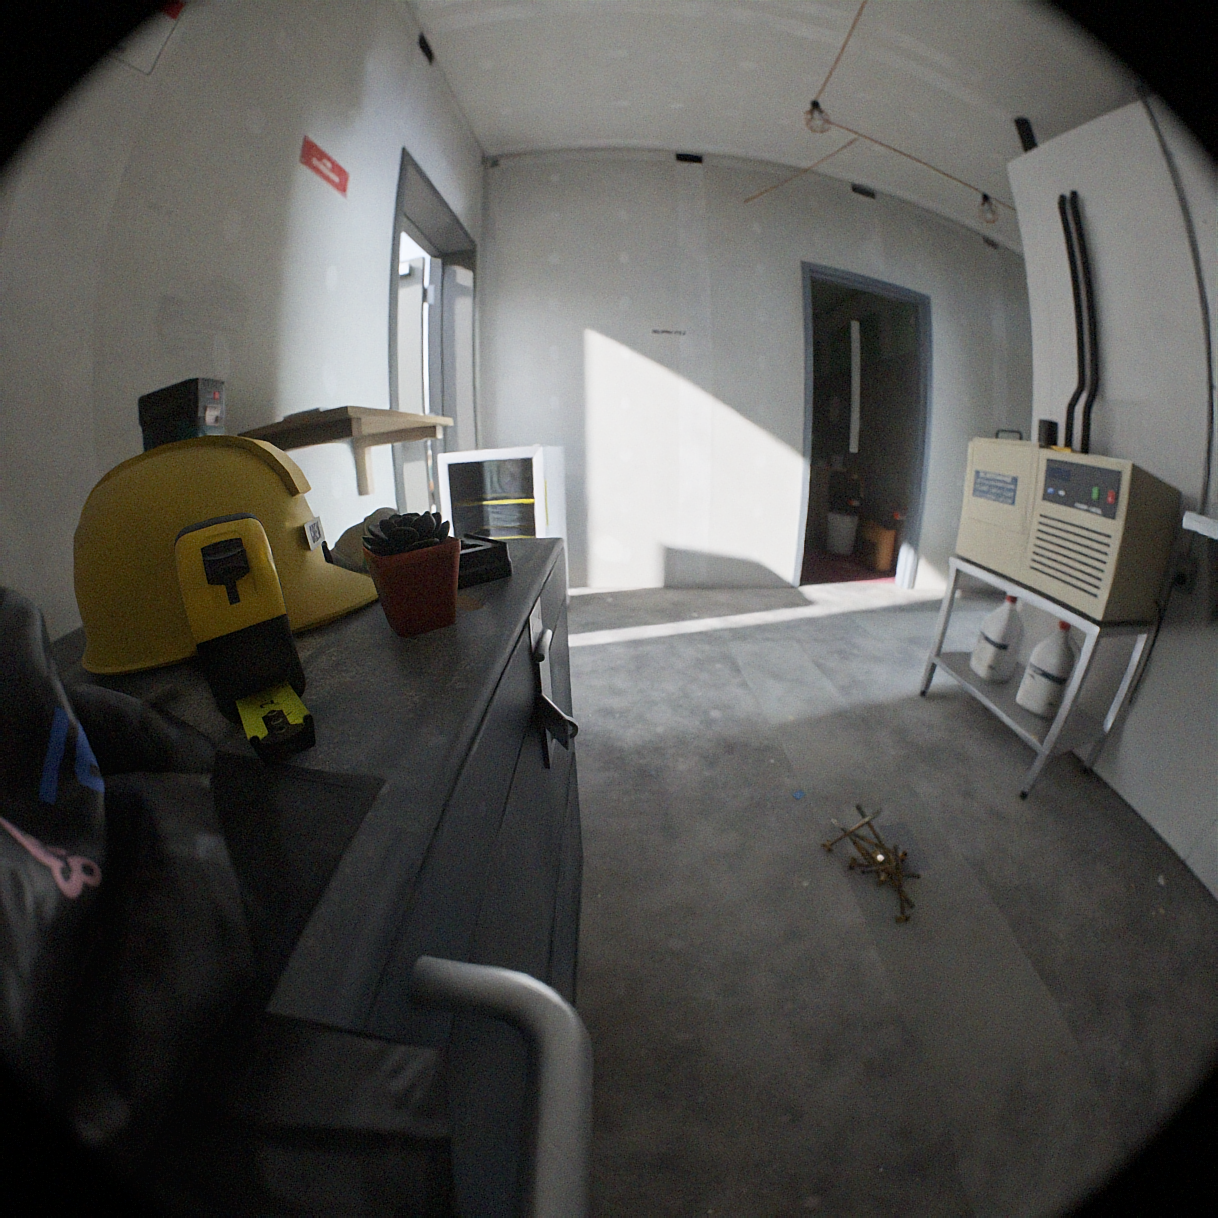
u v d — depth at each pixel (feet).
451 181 4.361
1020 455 2.809
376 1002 0.236
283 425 2.056
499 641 0.822
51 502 0.808
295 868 0.309
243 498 0.726
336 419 2.163
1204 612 1.466
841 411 12.343
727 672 5.490
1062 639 2.829
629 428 7.720
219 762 0.427
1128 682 2.306
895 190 5.154
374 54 1.512
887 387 9.559
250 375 2.050
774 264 6.367
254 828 0.342
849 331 10.877
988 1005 1.276
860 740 3.991
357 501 3.744
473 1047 0.390
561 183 5.742
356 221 2.662
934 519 8.222
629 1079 1.393
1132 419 2.039
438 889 0.402
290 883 0.292
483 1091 0.374
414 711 0.592
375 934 0.272
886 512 10.548
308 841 0.344
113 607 0.534
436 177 3.881
